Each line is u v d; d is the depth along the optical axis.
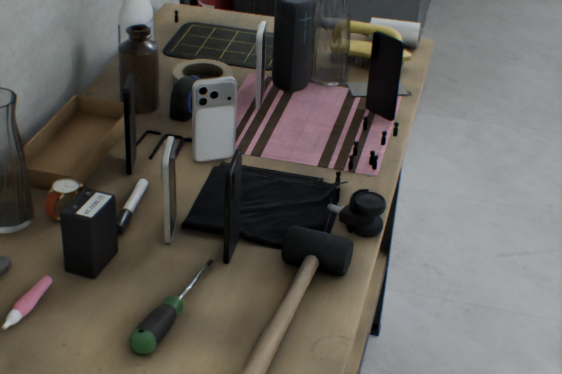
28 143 1.573
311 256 1.348
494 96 3.625
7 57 1.541
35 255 1.382
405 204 2.986
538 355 2.436
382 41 1.702
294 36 1.763
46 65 1.686
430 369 2.377
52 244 1.406
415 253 2.775
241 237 1.441
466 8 4.339
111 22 1.946
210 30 2.057
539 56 3.942
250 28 2.082
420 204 2.990
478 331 2.503
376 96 1.760
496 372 2.378
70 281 1.337
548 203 3.026
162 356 1.220
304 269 1.325
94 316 1.278
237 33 2.050
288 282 1.356
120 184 1.547
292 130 1.716
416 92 1.863
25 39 1.592
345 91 1.851
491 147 3.304
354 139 1.698
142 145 1.652
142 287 1.333
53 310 1.285
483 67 3.832
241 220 1.470
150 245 1.414
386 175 1.605
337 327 1.281
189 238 1.433
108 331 1.255
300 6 1.736
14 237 1.416
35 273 1.348
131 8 1.772
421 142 3.312
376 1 3.600
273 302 1.318
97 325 1.264
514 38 4.083
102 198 1.332
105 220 1.330
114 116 1.719
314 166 1.619
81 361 1.206
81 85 1.852
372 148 1.675
